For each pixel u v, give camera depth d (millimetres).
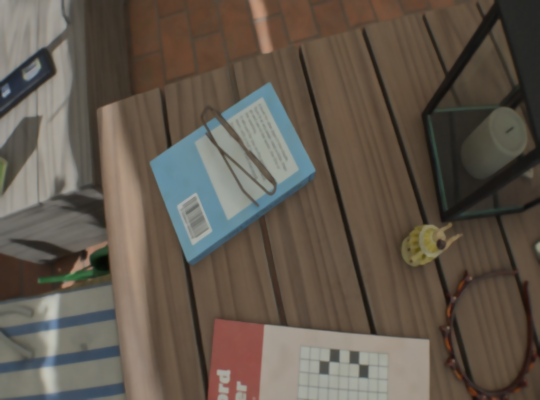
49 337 639
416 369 407
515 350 415
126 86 1243
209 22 1413
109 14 1178
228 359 411
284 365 409
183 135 485
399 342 414
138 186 467
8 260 1188
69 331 641
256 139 454
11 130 811
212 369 408
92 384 619
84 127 809
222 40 1393
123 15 1362
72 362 631
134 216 458
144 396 406
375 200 462
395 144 480
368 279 438
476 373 410
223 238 430
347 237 473
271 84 502
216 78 505
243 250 447
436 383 408
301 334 417
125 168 473
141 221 456
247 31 1400
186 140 454
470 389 399
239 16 1418
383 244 448
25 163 789
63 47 865
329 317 427
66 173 782
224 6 1432
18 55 863
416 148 479
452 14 534
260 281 438
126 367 414
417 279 438
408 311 429
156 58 1375
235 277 439
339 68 508
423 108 493
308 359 411
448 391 406
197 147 452
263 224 1215
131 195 464
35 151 796
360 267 443
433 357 415
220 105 495
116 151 479
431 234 376
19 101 824
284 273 440
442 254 444
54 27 881
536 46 265
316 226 454
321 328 424
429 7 1436
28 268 1181
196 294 435
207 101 497
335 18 1415
